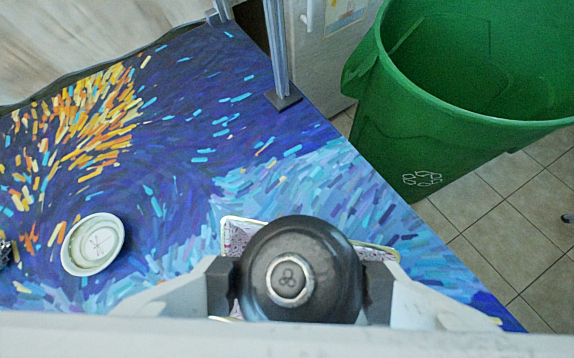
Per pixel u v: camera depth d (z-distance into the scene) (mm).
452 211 1196
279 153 416
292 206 375
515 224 1152
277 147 421
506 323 295
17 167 438
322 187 385
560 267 1064
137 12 499
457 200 1218
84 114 482
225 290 82
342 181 387
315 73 1026
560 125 487
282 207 375
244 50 531
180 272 344
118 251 340
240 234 297
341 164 400
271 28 325
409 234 346
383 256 241
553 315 993
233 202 384
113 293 338
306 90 1086
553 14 688
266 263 82
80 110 487
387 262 91
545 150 1302
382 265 89
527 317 996
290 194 383
